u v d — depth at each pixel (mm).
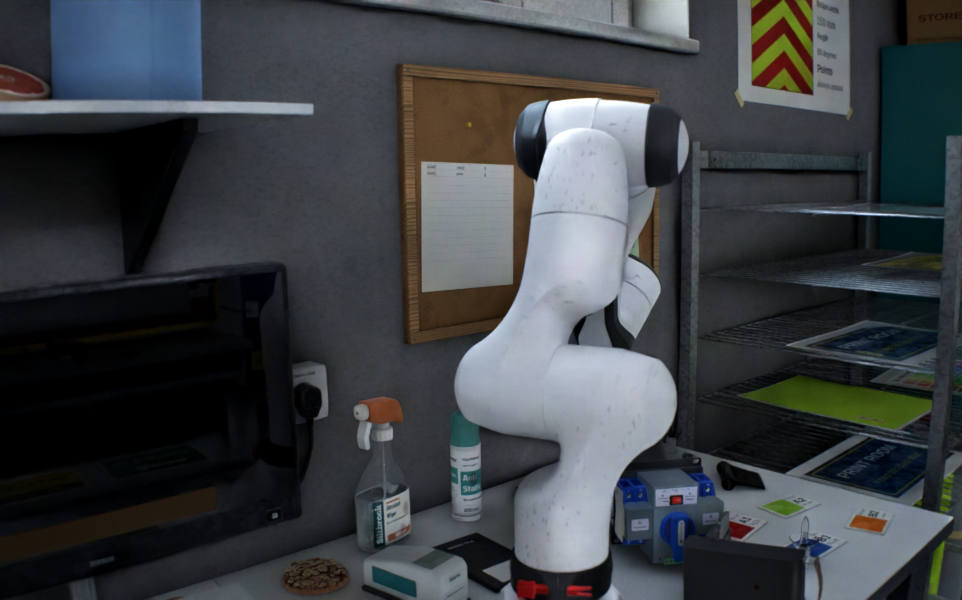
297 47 1197
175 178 926
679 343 1922
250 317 994
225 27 1118
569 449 878
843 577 1136
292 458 1053
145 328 907
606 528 924
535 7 1697
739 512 1390
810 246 2317
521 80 1479
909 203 2132
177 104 793
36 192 975
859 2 2419
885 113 2548
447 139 1389
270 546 1255
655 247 1792
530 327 900
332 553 1269
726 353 2066
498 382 904
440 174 1387
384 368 1368
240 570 1207
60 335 843
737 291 2071
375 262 1334
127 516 910
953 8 2411
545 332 907
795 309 2292
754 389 2007
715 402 2057
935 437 1468
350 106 1270
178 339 935
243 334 990
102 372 878
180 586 1159
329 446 1311
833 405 1835
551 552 902
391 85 1316
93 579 1015
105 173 1032
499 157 1471
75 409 861
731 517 1365
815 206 1937
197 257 1132
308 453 1214
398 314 1375
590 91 1605
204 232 1135
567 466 879
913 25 2519
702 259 1950
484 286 1477
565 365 881
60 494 857
